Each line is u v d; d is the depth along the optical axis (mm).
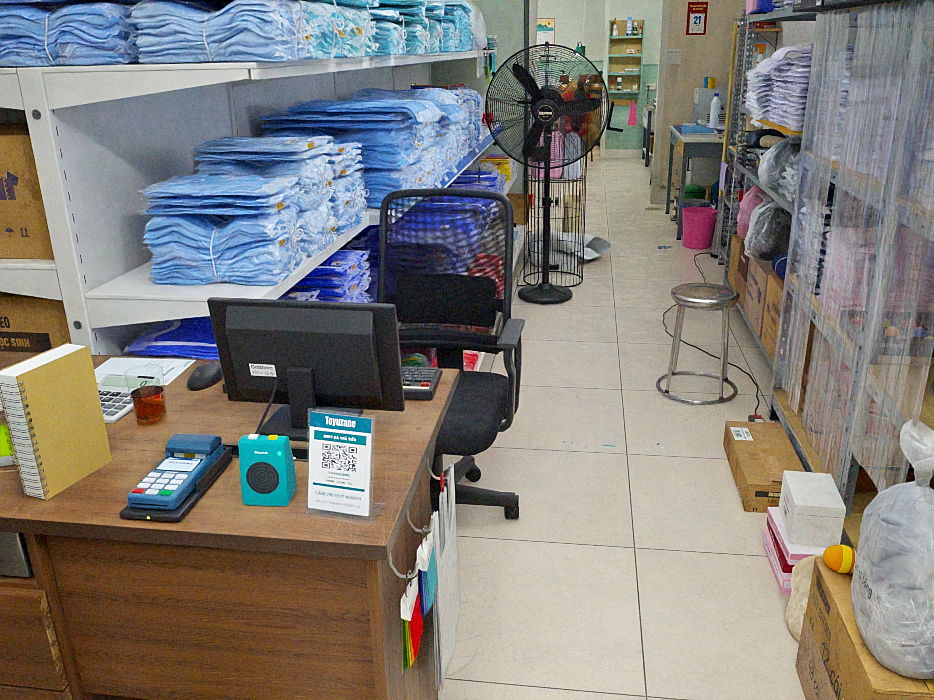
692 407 3341
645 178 9048
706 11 6934
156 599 1314
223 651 1334
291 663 1322
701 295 3304
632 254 5785
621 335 4181
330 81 3757
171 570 1288
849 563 1721
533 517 2582
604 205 7563
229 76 1700
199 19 1685
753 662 1957
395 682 1348
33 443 1248
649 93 10325
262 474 1244
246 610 1295
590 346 4036
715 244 5627
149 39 1697
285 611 1284
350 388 1476
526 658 1986
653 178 7500
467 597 2211
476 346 2588
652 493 2707
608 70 10289
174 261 1966
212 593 1293
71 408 1313
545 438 3100
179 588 1299
